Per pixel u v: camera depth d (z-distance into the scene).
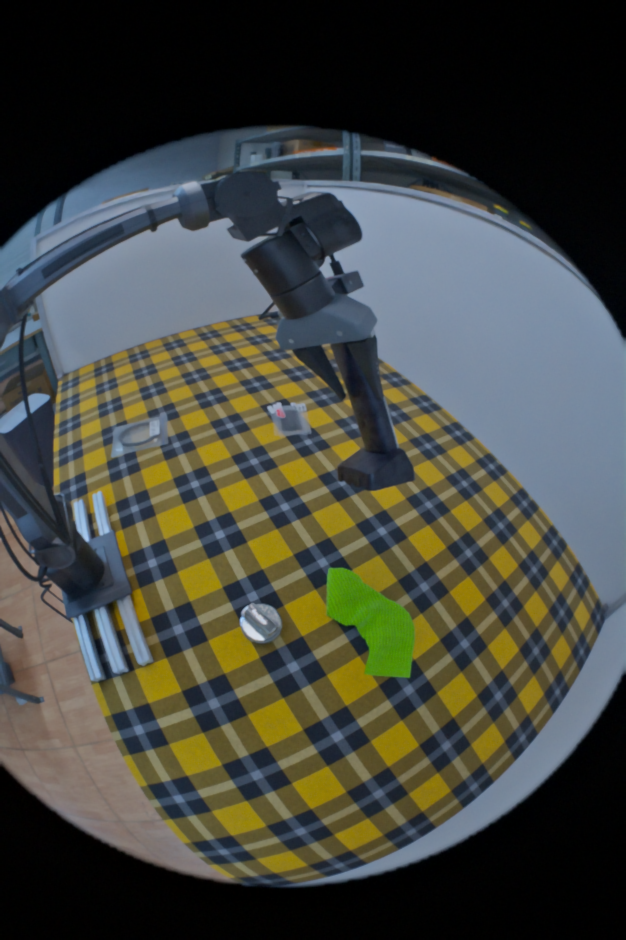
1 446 0.256
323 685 0.422
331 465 0.668
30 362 2.608
